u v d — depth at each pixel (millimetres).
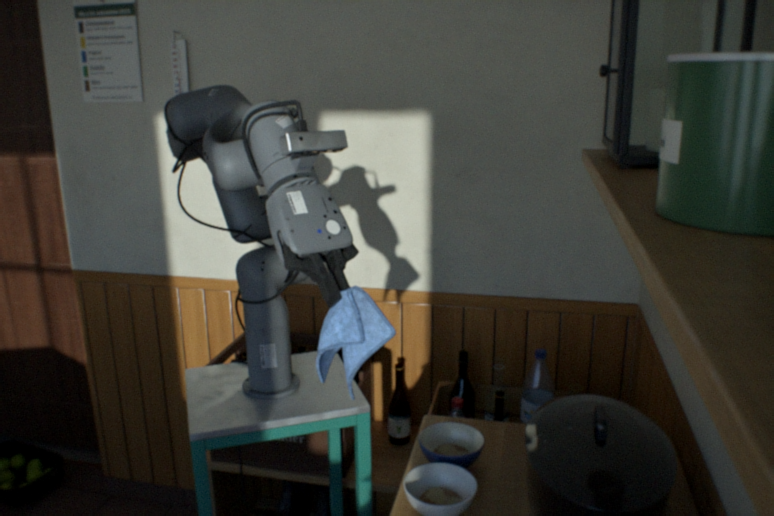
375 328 845
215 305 2083
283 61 1826
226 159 965
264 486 2233
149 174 2010
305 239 866
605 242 1766
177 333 2143
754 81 465
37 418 2699
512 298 1865
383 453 1882
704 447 1059
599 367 1863
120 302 2160
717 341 298
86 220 2104
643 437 1043
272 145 905
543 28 1657
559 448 1021
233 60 1856
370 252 1921
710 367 274
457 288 1892
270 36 1815
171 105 1157
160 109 1945
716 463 986
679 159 524
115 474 2369
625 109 828
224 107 1112
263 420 1295
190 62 1885
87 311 2200
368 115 1815
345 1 1746
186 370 1519
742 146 479
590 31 1635
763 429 222
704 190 506
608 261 1778
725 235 496
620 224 576
